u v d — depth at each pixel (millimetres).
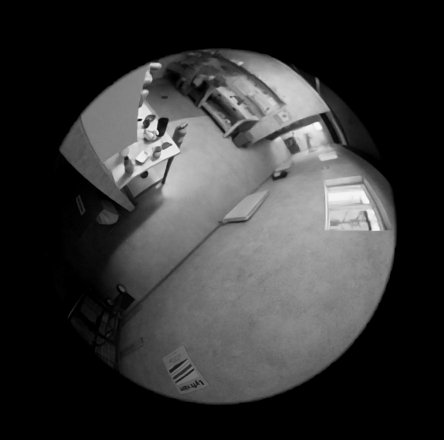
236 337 446
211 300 820
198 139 1932
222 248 1436
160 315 894
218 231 1973
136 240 1414
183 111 1671
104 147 229
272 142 3680
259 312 530
